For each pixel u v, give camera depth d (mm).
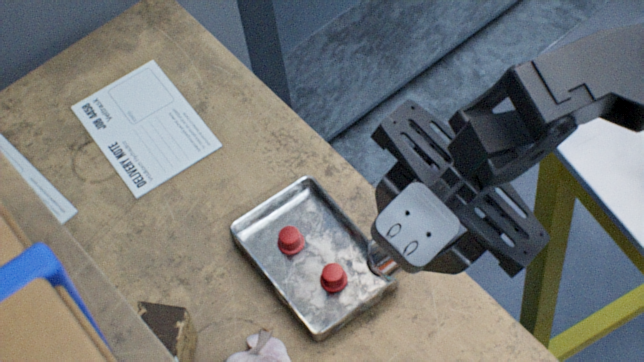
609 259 2039
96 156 1172
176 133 1177
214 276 1081
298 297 1057
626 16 2347
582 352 1945
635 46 739
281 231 1078
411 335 1029
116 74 1231
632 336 1953
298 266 1075
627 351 1938
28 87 1232
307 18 1911
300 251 1084
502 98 783
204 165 1154
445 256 845
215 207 1124
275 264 1079
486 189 826
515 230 840
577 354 1943
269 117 1180
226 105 1194
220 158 1157
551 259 1410
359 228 1096
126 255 1102
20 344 293
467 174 771
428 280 1058
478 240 825
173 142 1171
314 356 1026
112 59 1243
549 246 1375
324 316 1044
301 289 1061
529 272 1475
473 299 1043
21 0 1285
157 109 1196
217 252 1095
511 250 804
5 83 1351
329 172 1135
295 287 1063
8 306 300
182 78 1220
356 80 2143
